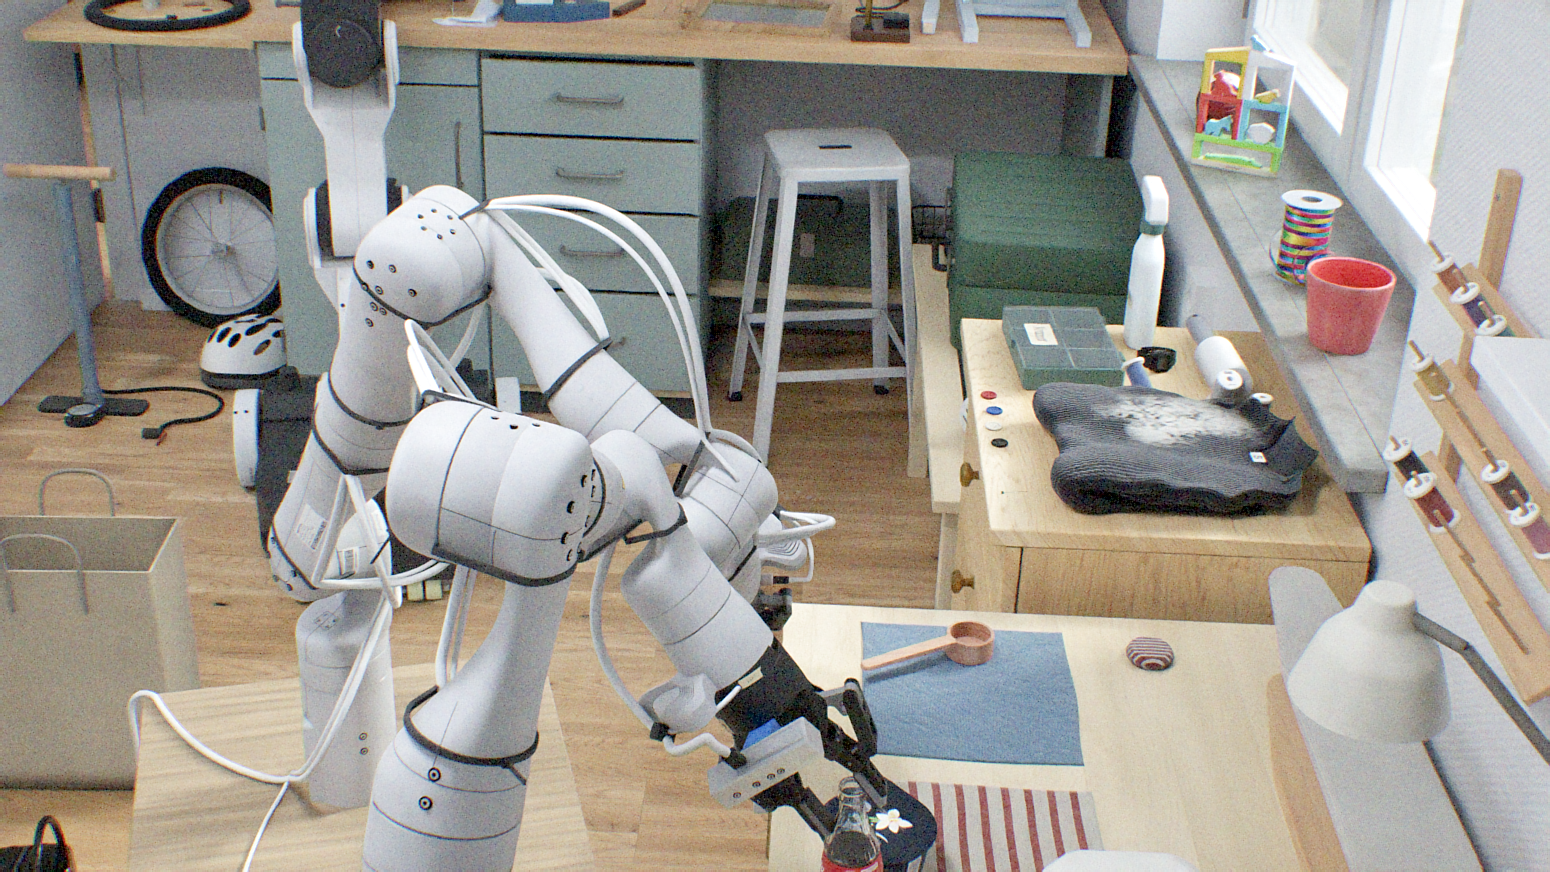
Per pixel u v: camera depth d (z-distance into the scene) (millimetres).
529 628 1030
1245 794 1743
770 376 3828
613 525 1338
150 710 2020
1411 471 1771
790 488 3840
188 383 4206
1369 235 2687
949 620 2004
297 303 3965
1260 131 2893
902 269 3792
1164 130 3172
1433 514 1707
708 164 4044
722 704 1371
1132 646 1941
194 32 3899
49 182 4247
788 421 4126
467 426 1024
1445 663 1807
